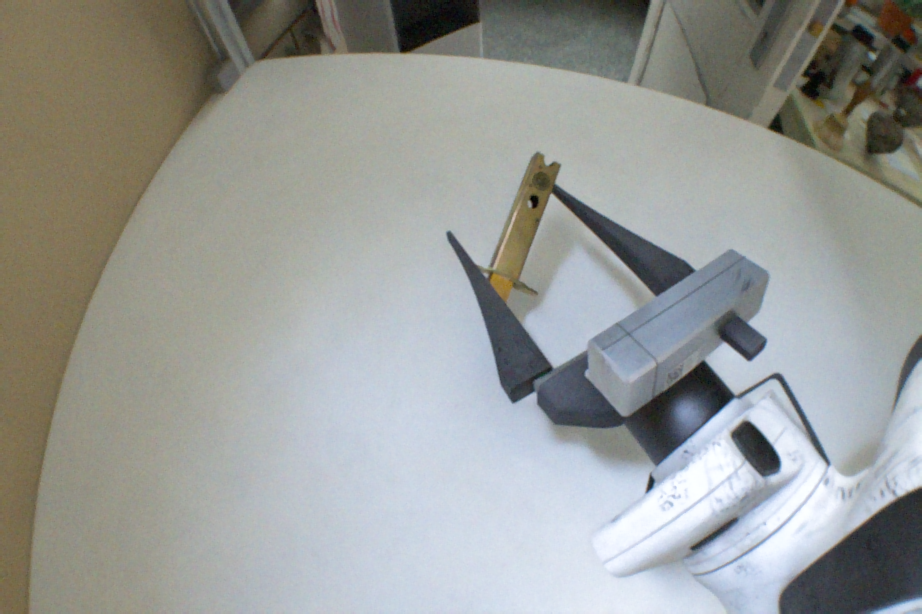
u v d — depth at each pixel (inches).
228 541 9.58
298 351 11.98
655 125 15.78
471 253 13.24
